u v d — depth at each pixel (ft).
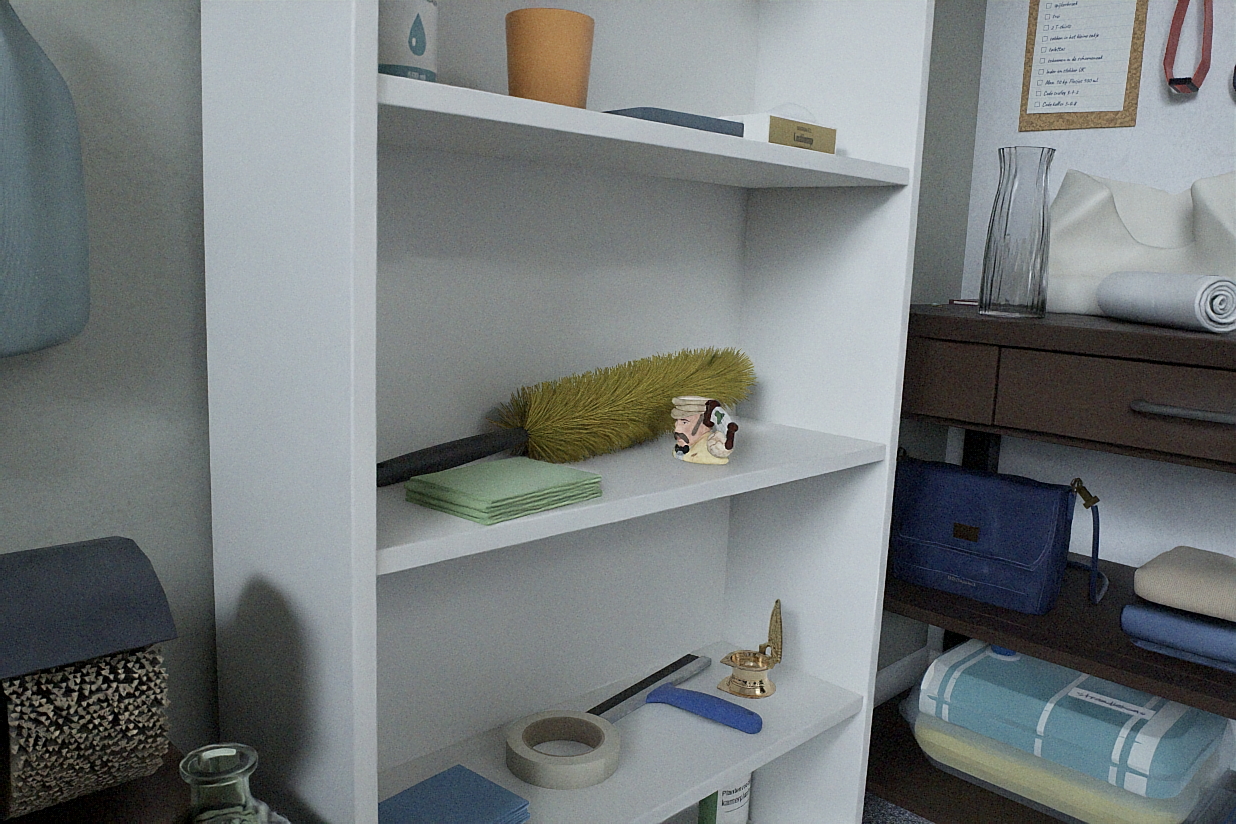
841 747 3.808
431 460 2.697
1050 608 4.057
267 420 2.258
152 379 2.440
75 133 2.076
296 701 2.281
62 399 2.297
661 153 2.694
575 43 2.538
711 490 2.863
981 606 4.076
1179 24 4.461
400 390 2.890
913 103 3.364
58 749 1.671
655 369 3.277
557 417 2.904
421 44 2.275
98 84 2.252
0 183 1.968
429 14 2.284
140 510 2.465
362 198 1.923
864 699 3.715
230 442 2.420
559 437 2.919
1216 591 3.447
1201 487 4.658
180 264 2.448
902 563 4.354
